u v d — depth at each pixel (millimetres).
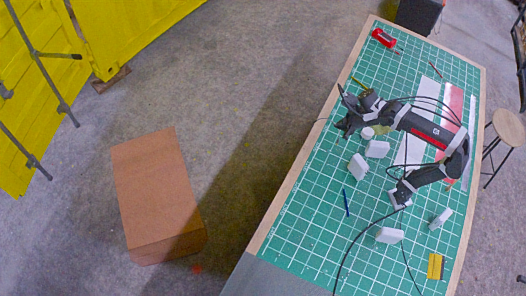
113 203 2158
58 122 2161
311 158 1328
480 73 1636
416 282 1062
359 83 1532
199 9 3257
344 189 1248
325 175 1289
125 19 2467
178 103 2604
